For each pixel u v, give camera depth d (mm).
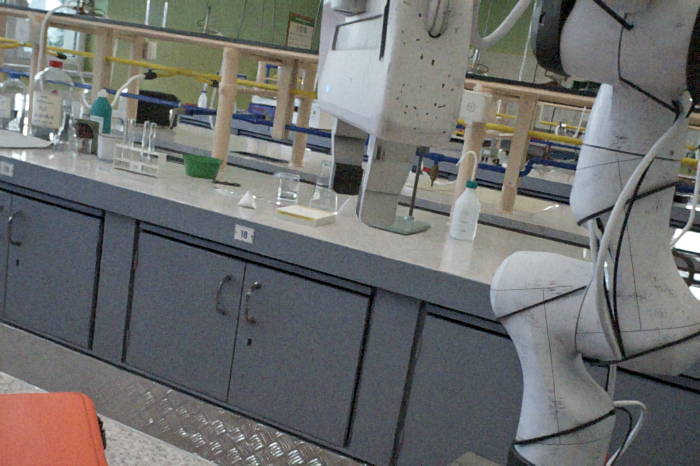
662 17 732
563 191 4673
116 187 2213
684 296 852
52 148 2683
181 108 2925
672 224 4931
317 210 2183
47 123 2794
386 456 1957
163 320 2228
